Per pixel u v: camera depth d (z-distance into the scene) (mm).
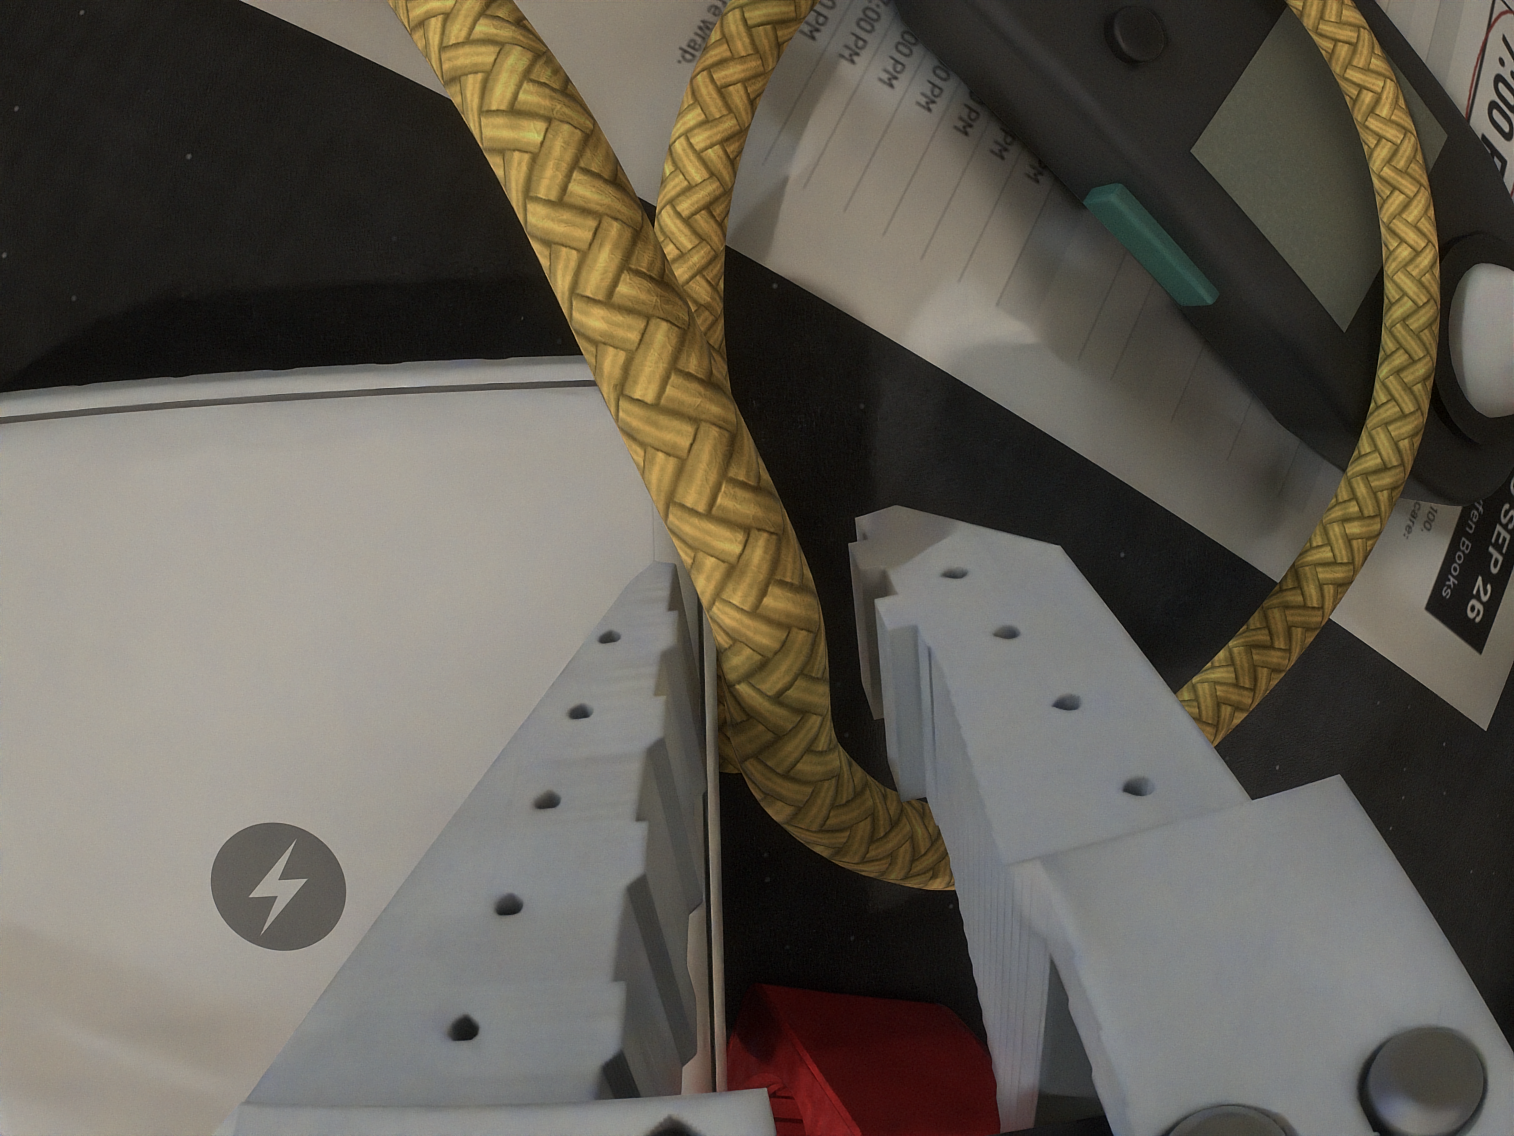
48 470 108
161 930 117
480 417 120
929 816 123
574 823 80
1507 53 192
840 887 173
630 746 87
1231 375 180
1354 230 157
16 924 112
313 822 121
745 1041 166
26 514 108
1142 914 53
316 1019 66
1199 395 178
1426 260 150
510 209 147
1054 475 173
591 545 125
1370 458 156
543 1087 61
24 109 127
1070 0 141
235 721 117
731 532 92
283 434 115
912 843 119
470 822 81
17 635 109
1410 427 154
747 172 155
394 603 120
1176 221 152
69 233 132
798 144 156
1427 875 211
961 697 85
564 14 145
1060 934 55
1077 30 142
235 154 137
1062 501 174
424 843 124
